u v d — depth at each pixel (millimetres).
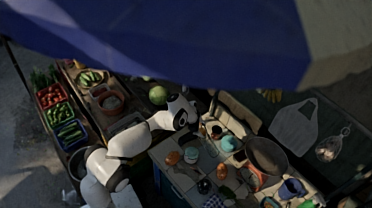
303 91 1780
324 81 350
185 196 1405
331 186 1932
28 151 2307
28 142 2383
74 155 1809
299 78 290
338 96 1548
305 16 288
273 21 286
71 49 374
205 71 324
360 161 1592
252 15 295
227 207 1363
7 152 2257
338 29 330
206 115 1855
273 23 285
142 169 2142
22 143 2362
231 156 1616
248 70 304
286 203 1396
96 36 332
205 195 1407
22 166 2178
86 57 368
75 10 336
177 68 337
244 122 2556
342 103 1543
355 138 1560
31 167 2187
